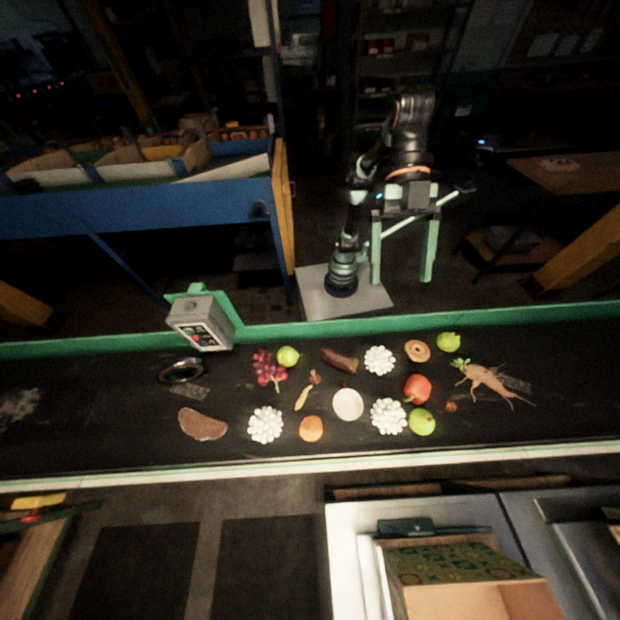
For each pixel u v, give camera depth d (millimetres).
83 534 1119
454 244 2347
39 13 6547
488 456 572
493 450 579
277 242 1370
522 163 1498
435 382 725
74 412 722
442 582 413
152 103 3438
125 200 1114
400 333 842
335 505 748
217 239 2608
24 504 600
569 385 700
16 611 848
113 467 626
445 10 2555
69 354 868
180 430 675
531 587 432
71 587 1013
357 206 637
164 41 4022
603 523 649
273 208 1179
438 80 3044
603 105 2992
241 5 6627
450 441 625
